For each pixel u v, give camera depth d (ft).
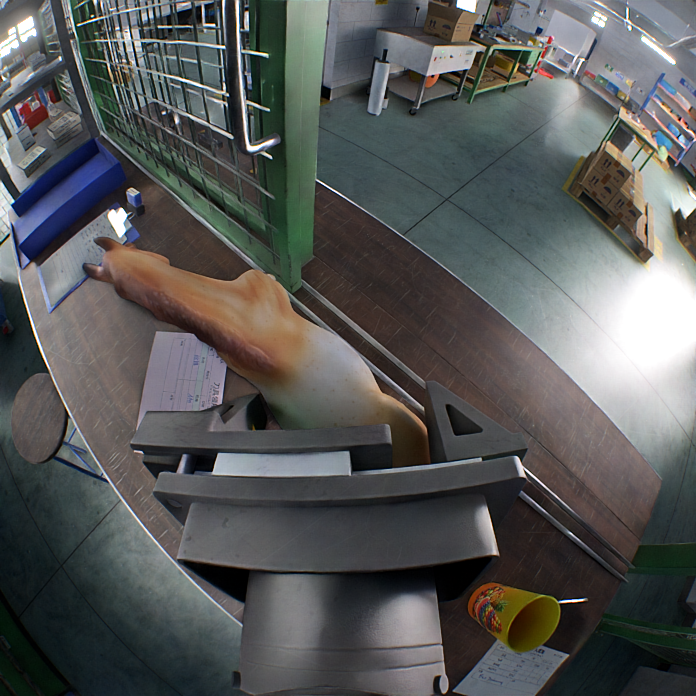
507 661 0.993
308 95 0.911
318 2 0.595
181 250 1.767
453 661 1.010
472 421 0.405
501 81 10.065
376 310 1.732
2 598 1.968
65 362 1.398
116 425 1.323
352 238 1.917
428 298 1.800
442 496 0.252
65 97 3.619
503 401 1.599
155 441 0.308
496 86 9.714
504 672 0.959
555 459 1.491
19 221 1.750
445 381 1.611
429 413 0.466
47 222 1.582
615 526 1.333
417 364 1.633
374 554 0.218
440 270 1.893
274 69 0.666
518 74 11.402
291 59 0.637
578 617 1.089
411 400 1.503
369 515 0.247
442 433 0.394
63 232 1.756
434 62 6.486
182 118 2.417
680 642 1.314
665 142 12.138
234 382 1.494
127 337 1.512
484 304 1.832
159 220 1.851
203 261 1.749
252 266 1.739
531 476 1.398
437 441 0.414
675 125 13.230
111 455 1.259
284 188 1.060
